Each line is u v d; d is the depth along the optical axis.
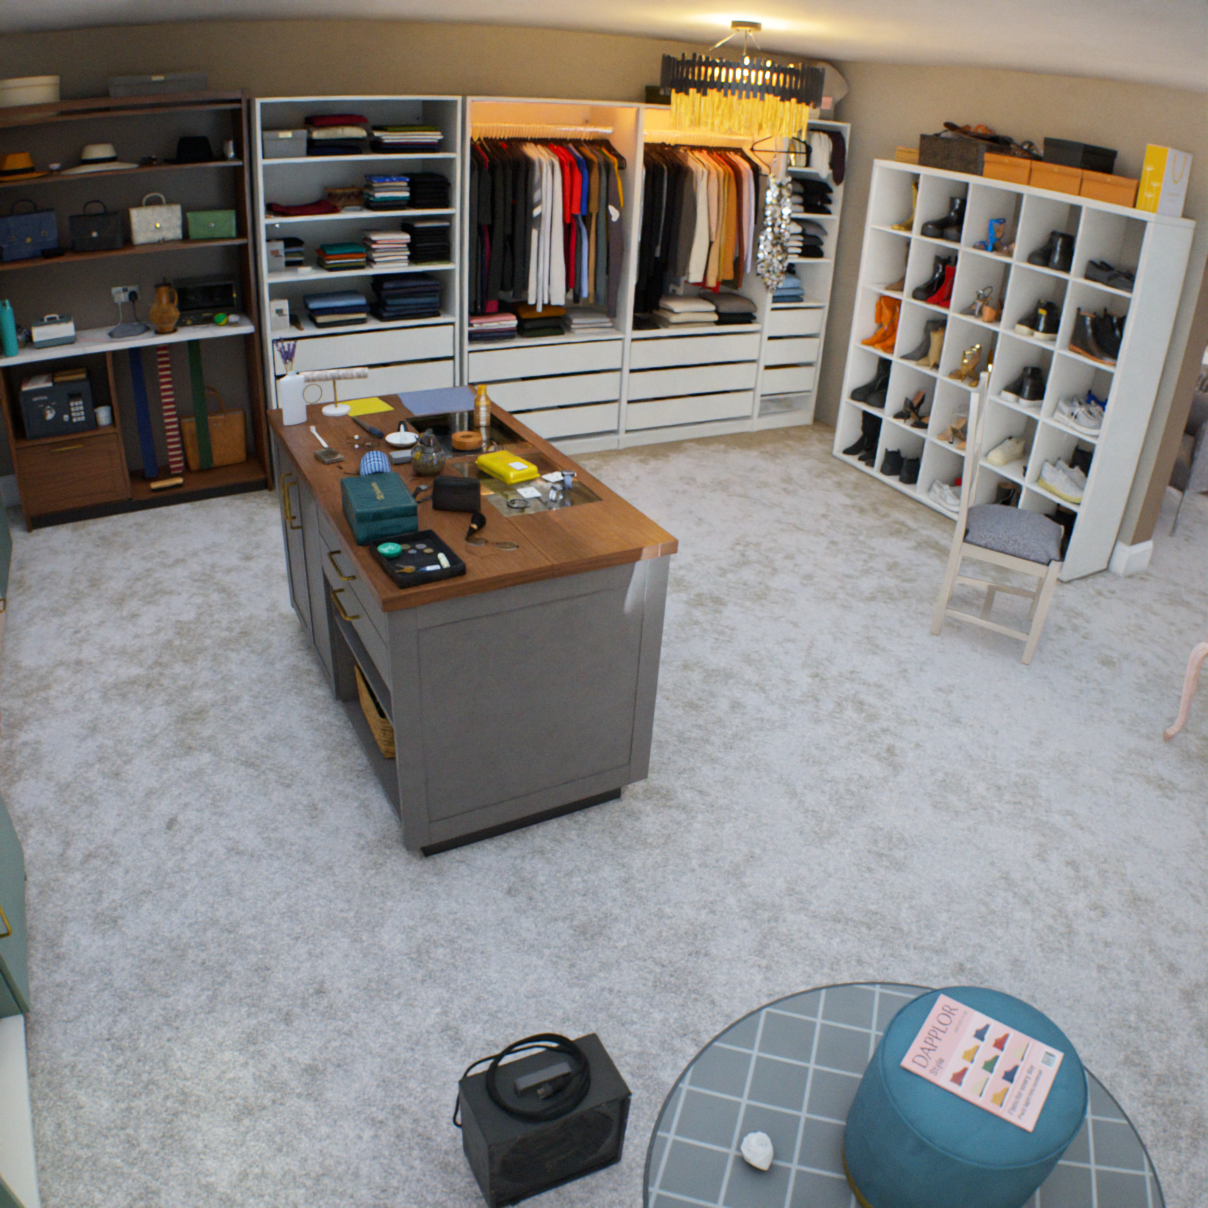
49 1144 1.695
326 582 2.858
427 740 2.377
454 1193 1.733
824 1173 1.793
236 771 2.880
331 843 2.635
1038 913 2.482
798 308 6.089
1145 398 4.036
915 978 2.285
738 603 4.026
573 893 2.528
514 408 5.184
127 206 4.198
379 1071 1.985
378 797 2.827
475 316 4.917
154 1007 2.065
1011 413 4.718
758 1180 1.781
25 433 4.222
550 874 2.588
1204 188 3.610
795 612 3.981
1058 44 2.971
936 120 4.896
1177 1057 2.013
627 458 5.497
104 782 2.771
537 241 4.906
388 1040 2.064
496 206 4.588
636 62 5.127
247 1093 1.893
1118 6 2.006
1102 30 2.443
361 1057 2.014
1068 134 4.172
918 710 3.373
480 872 2.578
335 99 3.971
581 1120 1.797
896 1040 1.684
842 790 2.961
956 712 3.369
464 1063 2.025
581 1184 1.770
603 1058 1.746
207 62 4.086
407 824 2.467
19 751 2.856
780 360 5.921
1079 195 3.851
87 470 4.319
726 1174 1.794
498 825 2.694
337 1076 1.962
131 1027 2.004
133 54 3.899
